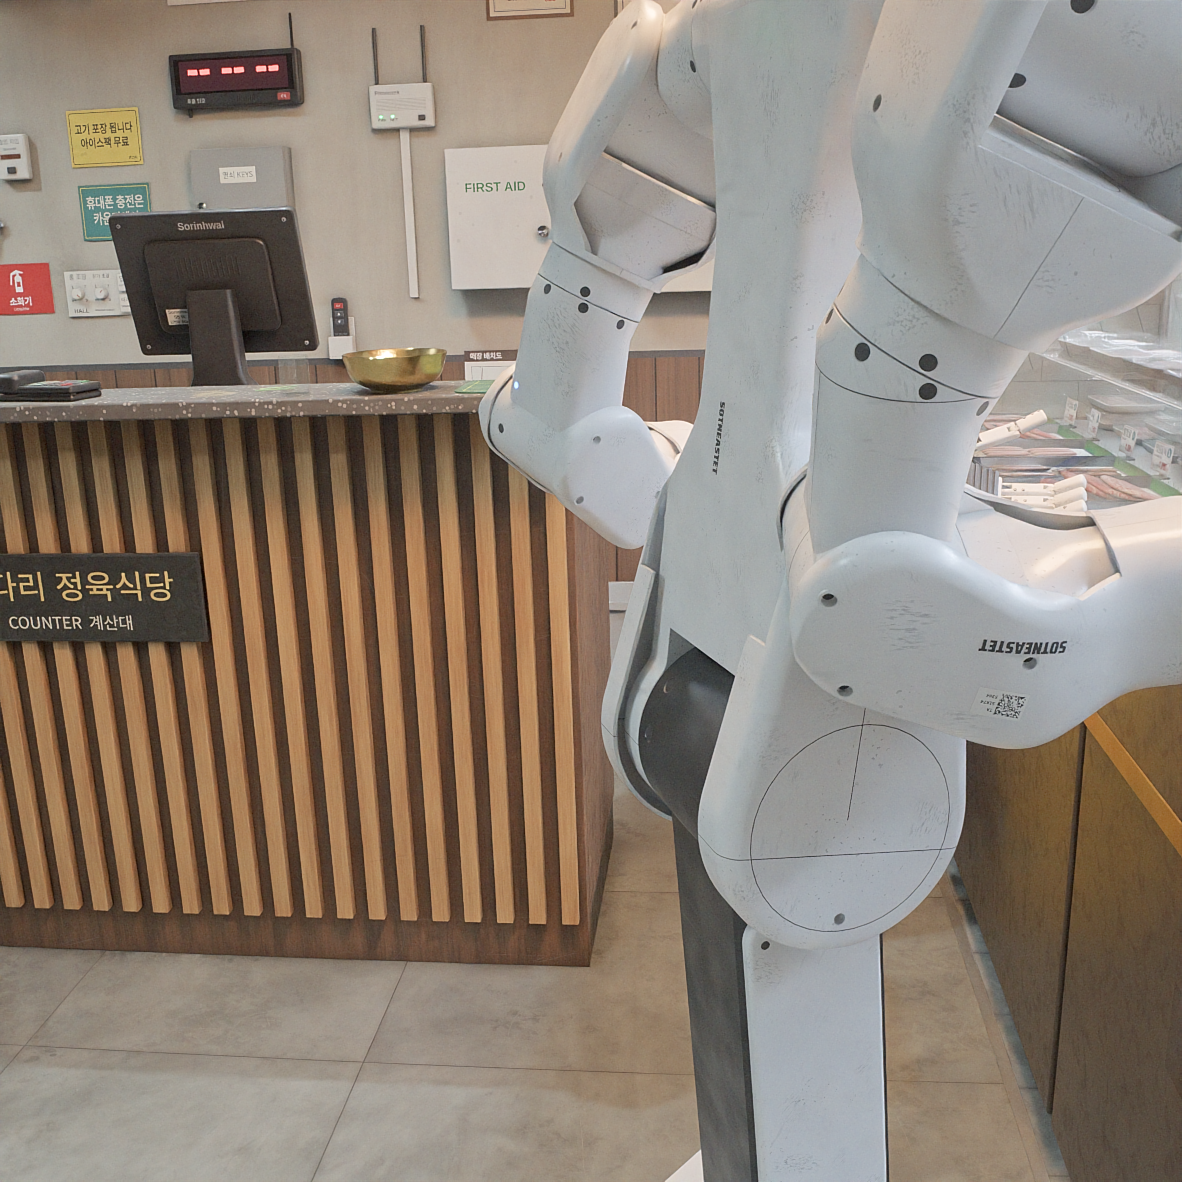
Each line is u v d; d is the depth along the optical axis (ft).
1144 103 1.625
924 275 1.694
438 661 7.340
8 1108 6.586
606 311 3.096
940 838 2.421
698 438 2.611
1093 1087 5.076
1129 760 4.627
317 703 7.408
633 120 2.858
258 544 7.257
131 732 7.578
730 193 2.469
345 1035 7.164
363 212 11.456
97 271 11.811
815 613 1.907
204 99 11.195
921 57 1.626
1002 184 1.594
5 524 7.300
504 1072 6.805
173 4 11.117
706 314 11.404
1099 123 1.663
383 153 11.301
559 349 3.144
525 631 7.164
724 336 2.493
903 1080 6.632
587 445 3.193
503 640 7.267
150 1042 7.134
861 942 2.647
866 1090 2.753
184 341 8.148
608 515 3.371
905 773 2.358
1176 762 4.164
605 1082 6.699
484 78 11.048
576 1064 6.855
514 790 7.511
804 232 2.221
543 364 3.199
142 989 7.658
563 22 10.862
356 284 11.636
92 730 7.681
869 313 1.785
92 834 7.793
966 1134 6.209
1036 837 6.065
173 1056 7.004
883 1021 2.753
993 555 2.065
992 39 1.513
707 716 2.528
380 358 6.524
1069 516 2.146
